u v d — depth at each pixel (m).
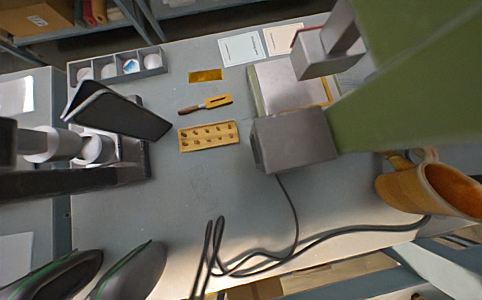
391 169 0.290
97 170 0.228
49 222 0.275
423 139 0.083
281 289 0.655
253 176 0.288
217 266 0.256
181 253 0.266
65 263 0.211
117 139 0.267
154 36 1.388
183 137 0.298
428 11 0.073
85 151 0.245
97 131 0.267
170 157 0.295
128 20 1.134
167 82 0.323
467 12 0.062
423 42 0.078
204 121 0.308
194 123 0.307
